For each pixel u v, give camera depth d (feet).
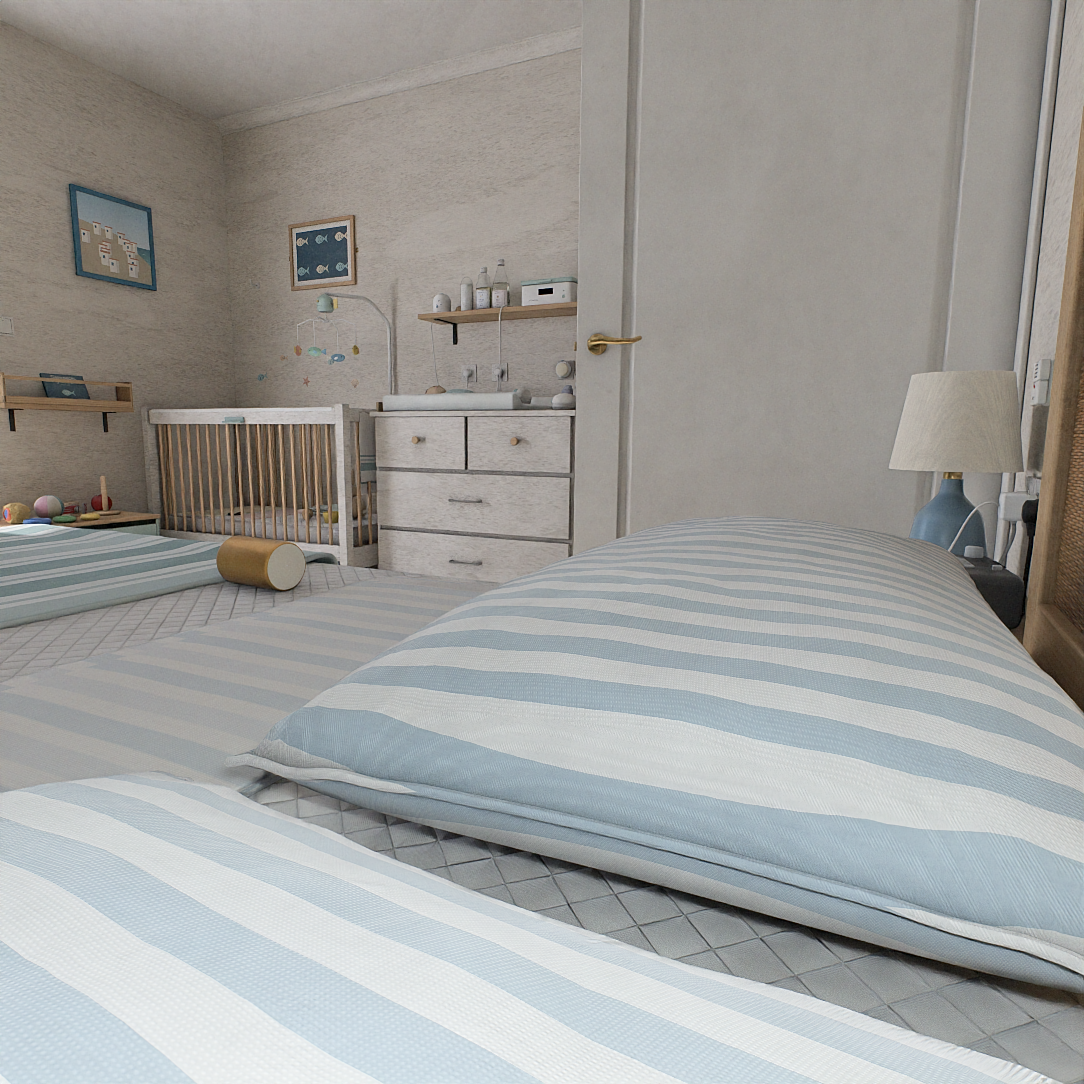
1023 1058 0.823
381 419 10.343
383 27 9.991
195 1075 0.339
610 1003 0.446
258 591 3.229
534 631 1.211
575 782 0.975
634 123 5.401
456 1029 0.390
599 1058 0.389
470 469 9.803
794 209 4.978
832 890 0.816
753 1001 0.490
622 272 5.557
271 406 13.498
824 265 4.942
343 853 0.657
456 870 1.169
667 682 1.027
